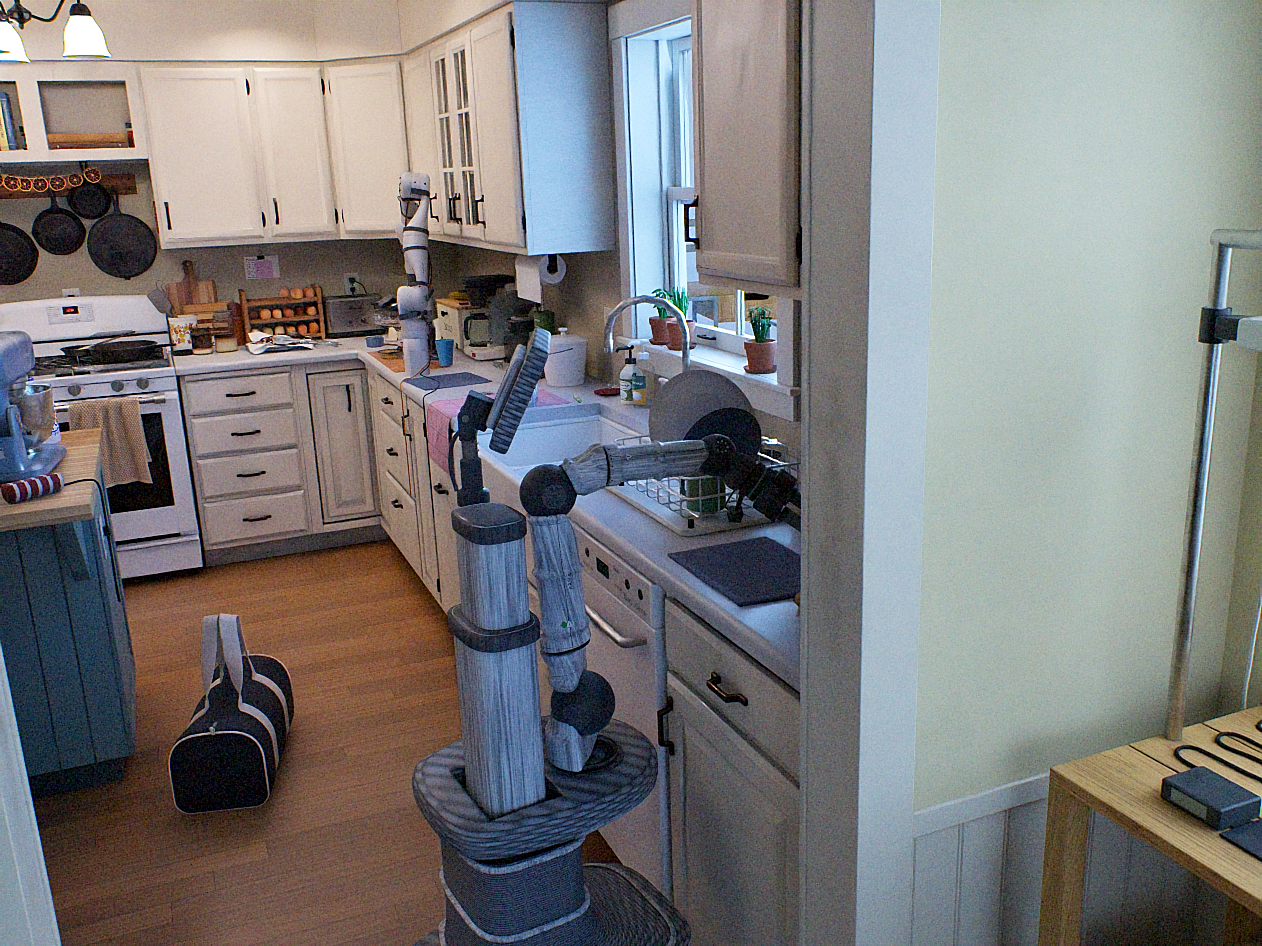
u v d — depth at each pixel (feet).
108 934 8.344
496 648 5.917
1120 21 4.479
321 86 16.119
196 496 16.001
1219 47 4.711
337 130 16.212
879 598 4.620
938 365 4.519
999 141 4.384
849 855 4.993
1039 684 5.169
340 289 17.888
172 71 15.308
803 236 4.619
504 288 14.985
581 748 6.503
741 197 7.383
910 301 4.338
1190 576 4.738
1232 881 3.981
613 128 11.813
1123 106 4.584
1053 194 4.547
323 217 16.539
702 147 7.771
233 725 9.825
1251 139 4.903
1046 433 4.830
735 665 6.079
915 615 4.717
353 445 16.559
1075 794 4.649
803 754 5.231
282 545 16.714
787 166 6.777
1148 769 4.723
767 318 9.729
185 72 15.373
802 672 5.133
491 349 14.822
